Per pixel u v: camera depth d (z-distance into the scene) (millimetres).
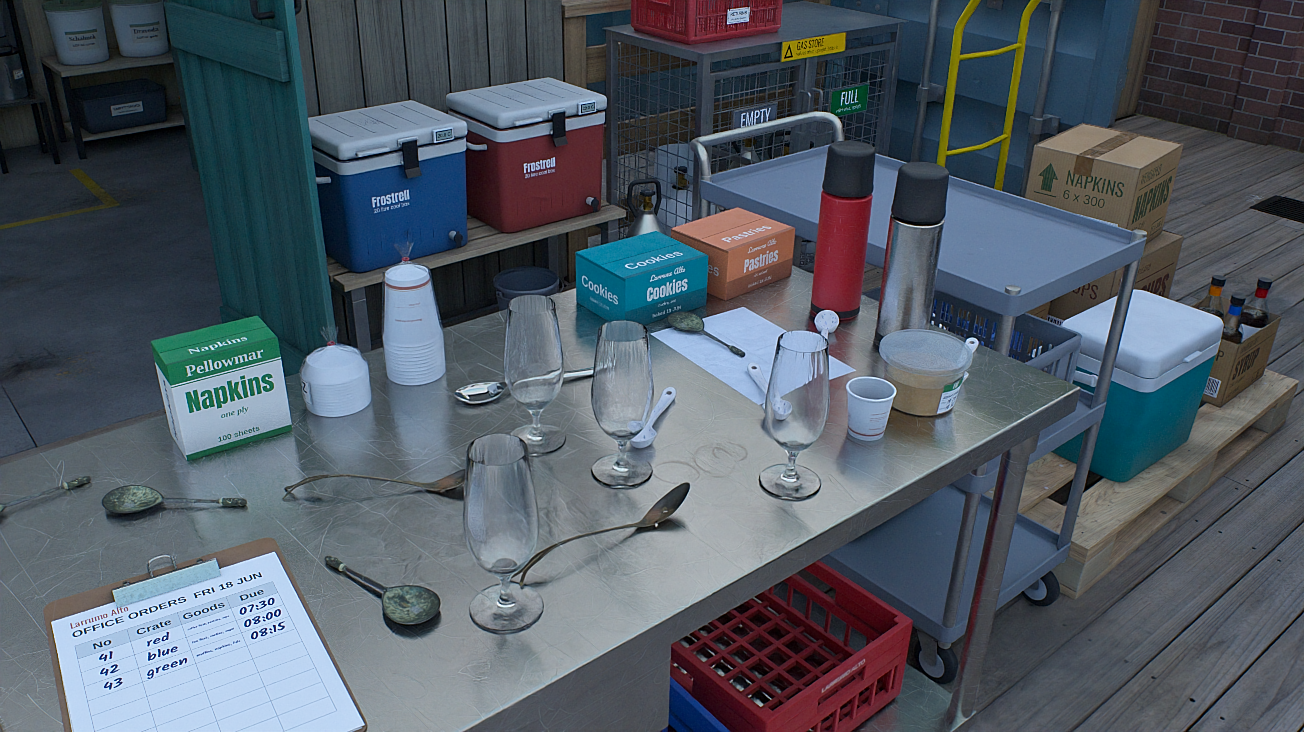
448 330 1601
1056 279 1782
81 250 4123
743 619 1935
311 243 2576
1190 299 3870
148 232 4301
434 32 3193
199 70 2689
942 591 2179
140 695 937
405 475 1259
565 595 1074
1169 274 3158
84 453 1288
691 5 3230
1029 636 2283
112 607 1038
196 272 3947
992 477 1904
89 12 4999
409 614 1042
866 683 1689
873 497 1234
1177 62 5970
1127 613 2352
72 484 1219
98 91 5390
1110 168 2854
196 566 1083
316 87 3034
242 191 2745
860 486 1253
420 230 2960
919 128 4008
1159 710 2097
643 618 1046
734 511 1206
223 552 1120
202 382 1249
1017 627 2308
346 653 996
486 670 980
